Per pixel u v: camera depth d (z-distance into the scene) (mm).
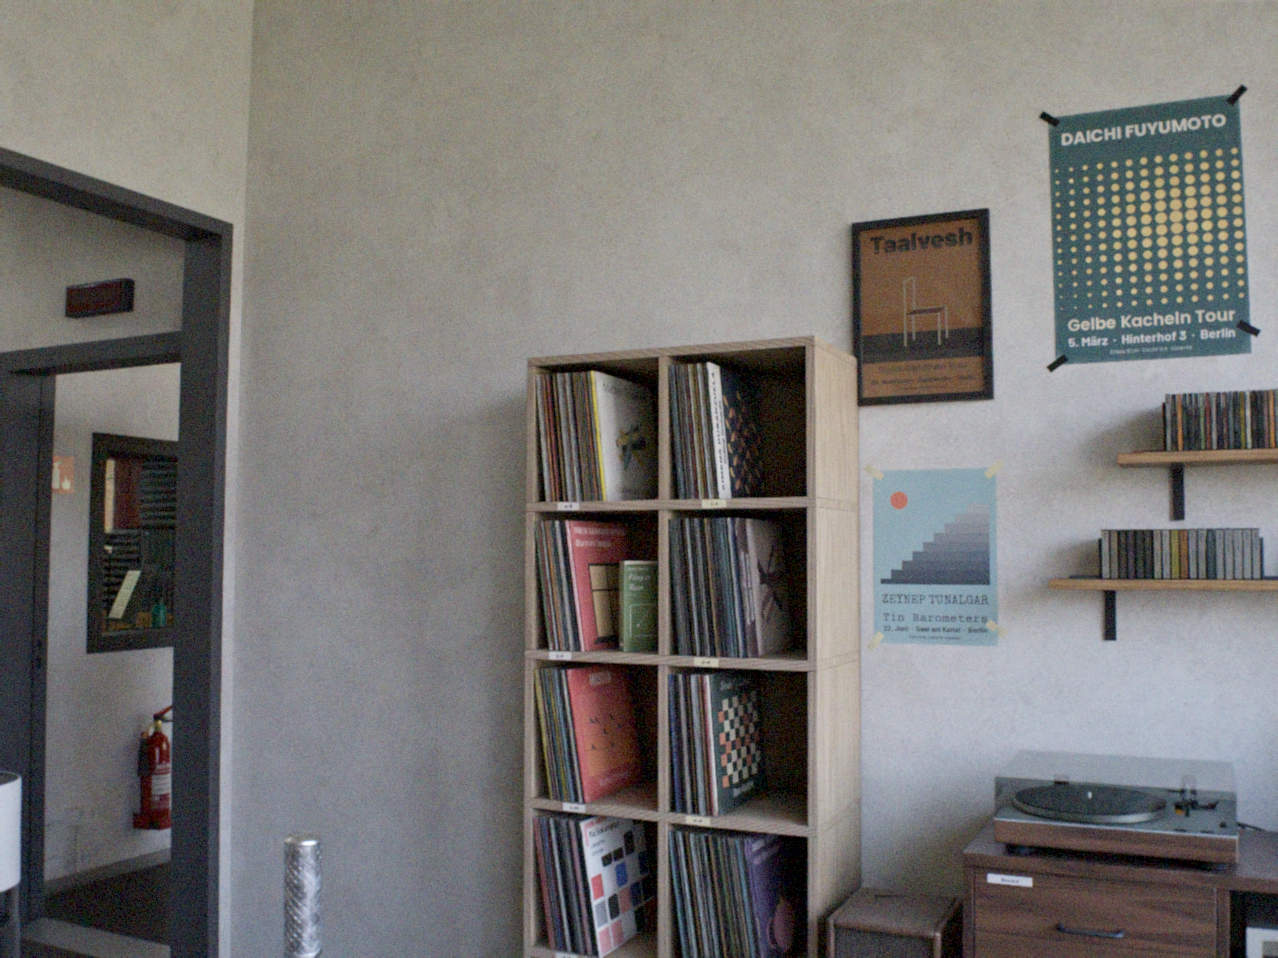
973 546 2808
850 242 2984
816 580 2594
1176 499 2614
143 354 4016
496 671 3350
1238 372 2582
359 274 3647
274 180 3824
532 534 2907
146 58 3505
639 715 3142
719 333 3122
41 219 4313
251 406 3804
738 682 2859
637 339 3223
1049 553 2733
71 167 3259
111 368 4271
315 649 3632
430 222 3544
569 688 2846
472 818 3355
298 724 3644
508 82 3456
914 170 2924
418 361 3531
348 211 3682
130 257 4092
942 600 2831
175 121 3607
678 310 3176
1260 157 2586
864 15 3002
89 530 4924
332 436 3653
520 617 3327
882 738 2873
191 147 3665
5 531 4296
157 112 3542
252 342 3820
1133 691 2636
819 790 2576
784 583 2937
